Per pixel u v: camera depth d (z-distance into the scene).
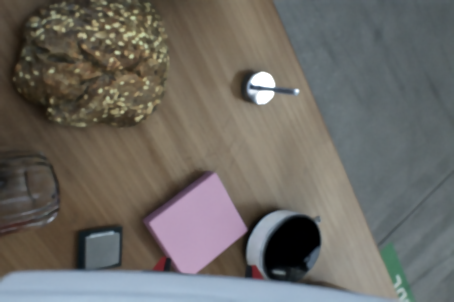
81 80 0.465
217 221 0.597
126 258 0.559
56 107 0.476
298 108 0.650
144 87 0.497
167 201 0.570
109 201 0.538
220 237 0.603
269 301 0.087
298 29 1.818
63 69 0.456
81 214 0.524
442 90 2.291
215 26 0.569
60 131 0.500
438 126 2.318
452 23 2.254
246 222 0.636
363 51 2.000
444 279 2.541
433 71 2.238
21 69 0.458
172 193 0.575
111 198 0.539
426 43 2.185
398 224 2.282
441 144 2.350
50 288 0.087
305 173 0.674
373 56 2.032
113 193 0.539
